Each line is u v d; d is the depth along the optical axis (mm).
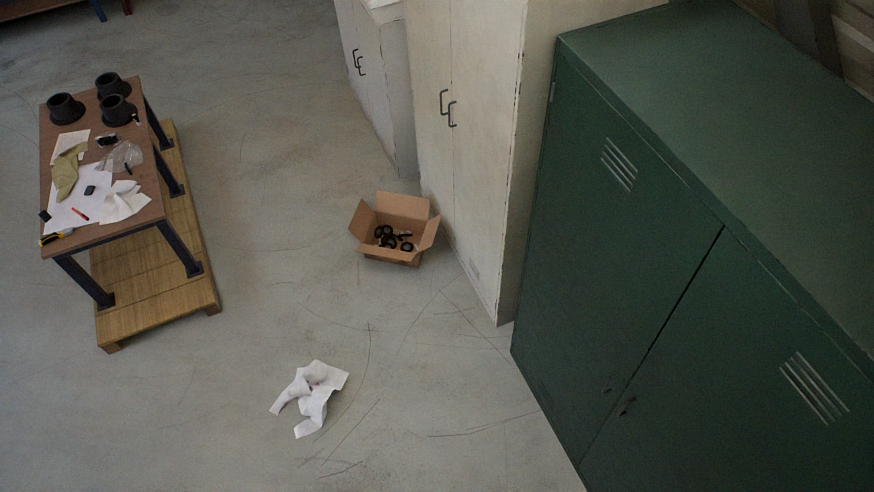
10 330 2926
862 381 855
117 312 2843
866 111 1147
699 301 1181
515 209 2100
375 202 3357
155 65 4274
